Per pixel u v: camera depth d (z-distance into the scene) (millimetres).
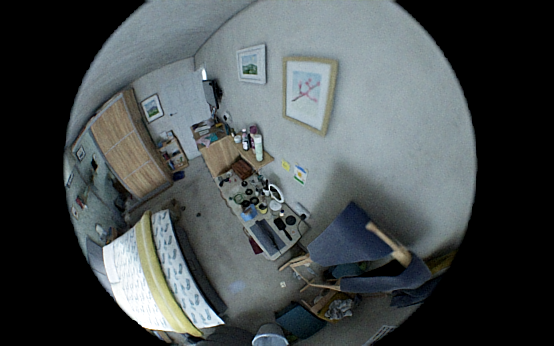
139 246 747
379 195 399
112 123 810
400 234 321
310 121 526
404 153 259
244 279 1183
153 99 1525
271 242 915
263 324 671
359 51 216
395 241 210
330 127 481
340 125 438
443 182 122
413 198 255
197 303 517
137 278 426
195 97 2089
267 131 886
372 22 99
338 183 579
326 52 305
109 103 583
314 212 878
